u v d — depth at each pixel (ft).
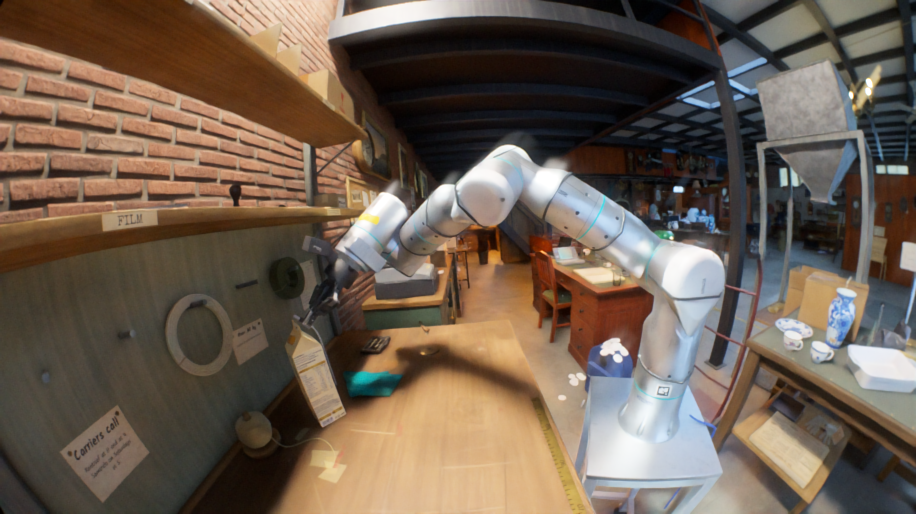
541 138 11.923
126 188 0.589
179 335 0.929
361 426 1.564
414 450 1.366
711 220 14.164
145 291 0.708
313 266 2.856
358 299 4.439
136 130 0.575
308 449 1.261
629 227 1.301
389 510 0.906
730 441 2.492
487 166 1.307
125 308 0.541
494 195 1.239
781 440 1.335
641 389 1.338
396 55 4.062
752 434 1.785
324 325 2.943
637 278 1.521
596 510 2.383
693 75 4.200
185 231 0.812
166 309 0.858
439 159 14.089
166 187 0.933
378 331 3.297
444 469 1.212
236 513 0.578
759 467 1.618
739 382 2.155
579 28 3.282
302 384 1.441
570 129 10.258
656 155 22.038
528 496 0.981
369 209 1.848
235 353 1.425
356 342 2.975
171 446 0.566
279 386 1.863
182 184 1.084
